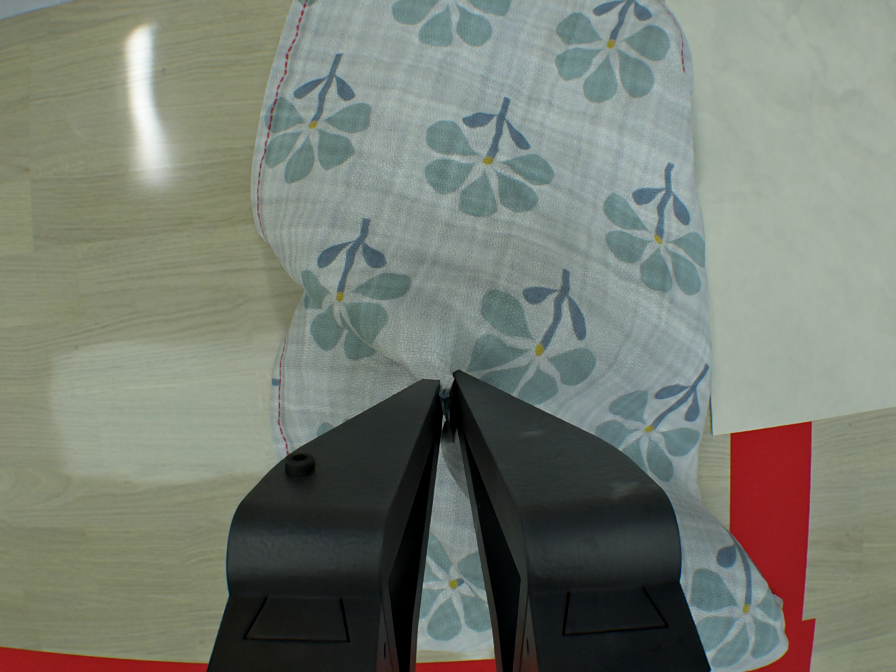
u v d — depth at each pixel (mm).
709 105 196
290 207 183
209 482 206
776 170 198
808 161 197
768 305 200
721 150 197
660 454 192
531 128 191
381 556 69
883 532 206
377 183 178
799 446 204
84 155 200
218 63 198
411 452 92
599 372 167
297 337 191
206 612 210
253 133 199
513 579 103
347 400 181
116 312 203
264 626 66
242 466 206
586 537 69
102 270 202
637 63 181
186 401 205
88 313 203
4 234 202
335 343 183
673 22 187
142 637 211
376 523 71
